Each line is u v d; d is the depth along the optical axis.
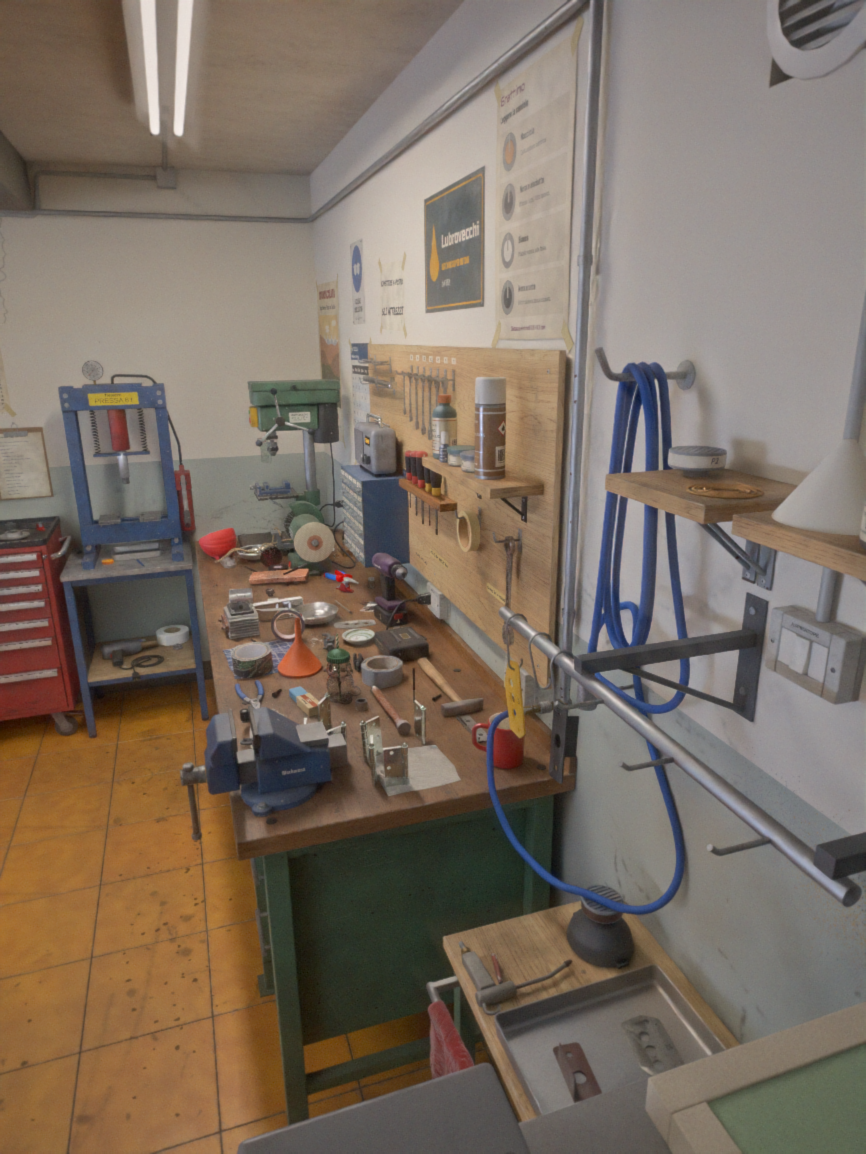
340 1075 1.672
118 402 3.335
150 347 3.587
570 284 1.411
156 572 3.430
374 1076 1.917
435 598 2.299
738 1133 0.360
